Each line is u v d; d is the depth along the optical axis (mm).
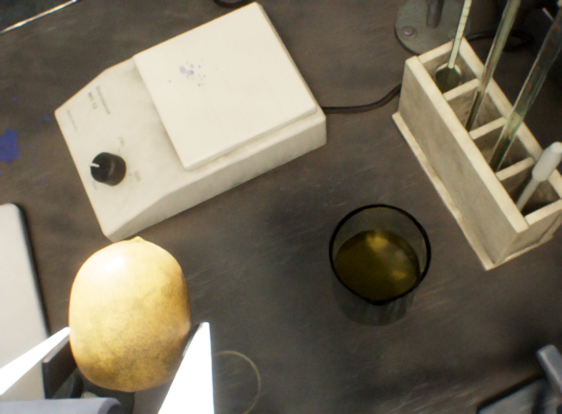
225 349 571
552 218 514
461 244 588
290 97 572
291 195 615
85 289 211
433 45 650
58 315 591
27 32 697
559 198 503
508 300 569
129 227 587
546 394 522
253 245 601
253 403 554
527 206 560
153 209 578
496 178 509
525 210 567
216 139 563
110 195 585
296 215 608
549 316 562
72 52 685
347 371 558
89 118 608
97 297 209
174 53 595
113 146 592
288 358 565
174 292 219
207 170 568
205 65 589
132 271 212
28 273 587
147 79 588
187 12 692
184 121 571
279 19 681
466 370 552
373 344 564
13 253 592
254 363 565
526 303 567
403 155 621
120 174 576
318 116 577
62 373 221
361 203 608
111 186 586
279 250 598
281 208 611
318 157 626
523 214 574
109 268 211
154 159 574
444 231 593
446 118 529
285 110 568
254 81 580
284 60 585
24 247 595
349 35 669
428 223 597
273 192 617
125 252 216
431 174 604
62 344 224
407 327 567
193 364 196
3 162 647
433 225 596
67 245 613
